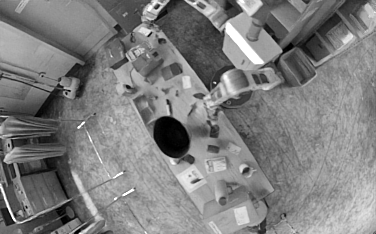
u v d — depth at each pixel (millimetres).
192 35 2088
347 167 1531
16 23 1034
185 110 1089
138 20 1946
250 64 732
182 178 1058
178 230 1927
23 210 1391
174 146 971
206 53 2031
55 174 2335
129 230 2063
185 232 1907
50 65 1919
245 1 417
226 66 1716
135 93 1171
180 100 1101
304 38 1520
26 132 1187
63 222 2200
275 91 1831
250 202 757
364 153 1471
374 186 1346
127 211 2088
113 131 2210
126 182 2118
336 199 1523
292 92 1785
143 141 2107
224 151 1021
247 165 929
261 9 404
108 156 2201
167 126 987
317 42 1450
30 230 1468
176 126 991
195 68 2044
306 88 1748
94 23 2005
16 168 1591
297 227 1613
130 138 2148
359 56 1558
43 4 1169
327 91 1680
